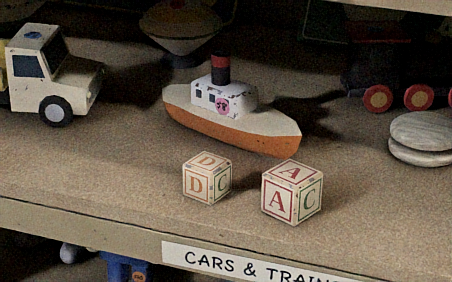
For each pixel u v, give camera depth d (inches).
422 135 29.44
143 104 34.29
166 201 27.78
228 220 26.84
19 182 28.69
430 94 33.67
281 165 27.09
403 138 29.65
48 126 32.42
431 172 29.77
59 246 44.78
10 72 31.50
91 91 32.25
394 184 28.99
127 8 43.43
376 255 25.29
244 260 26.63
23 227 29.31
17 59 31.22
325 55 39.29
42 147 30.92
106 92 35.26
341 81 34.83
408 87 33.76
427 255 25.33
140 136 31.81
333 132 32.37
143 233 27.59
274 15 44.08
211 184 27.18
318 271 25.87
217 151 30.87
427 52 33.30
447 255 25.35
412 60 33.24
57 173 29.27
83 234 28.50
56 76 31.99
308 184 26.28
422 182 29.14
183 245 27.21
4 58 34.24
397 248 25.63
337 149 31.16
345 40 40.00
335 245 25.71
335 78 36.95
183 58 37.81
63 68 32.70
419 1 21.28
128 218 27.57
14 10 37.64
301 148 31.18
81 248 43.38
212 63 30.53
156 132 32.13
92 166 29.74
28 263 43.40
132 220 27.55
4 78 32.61
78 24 42.40
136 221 27.51
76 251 43.00
